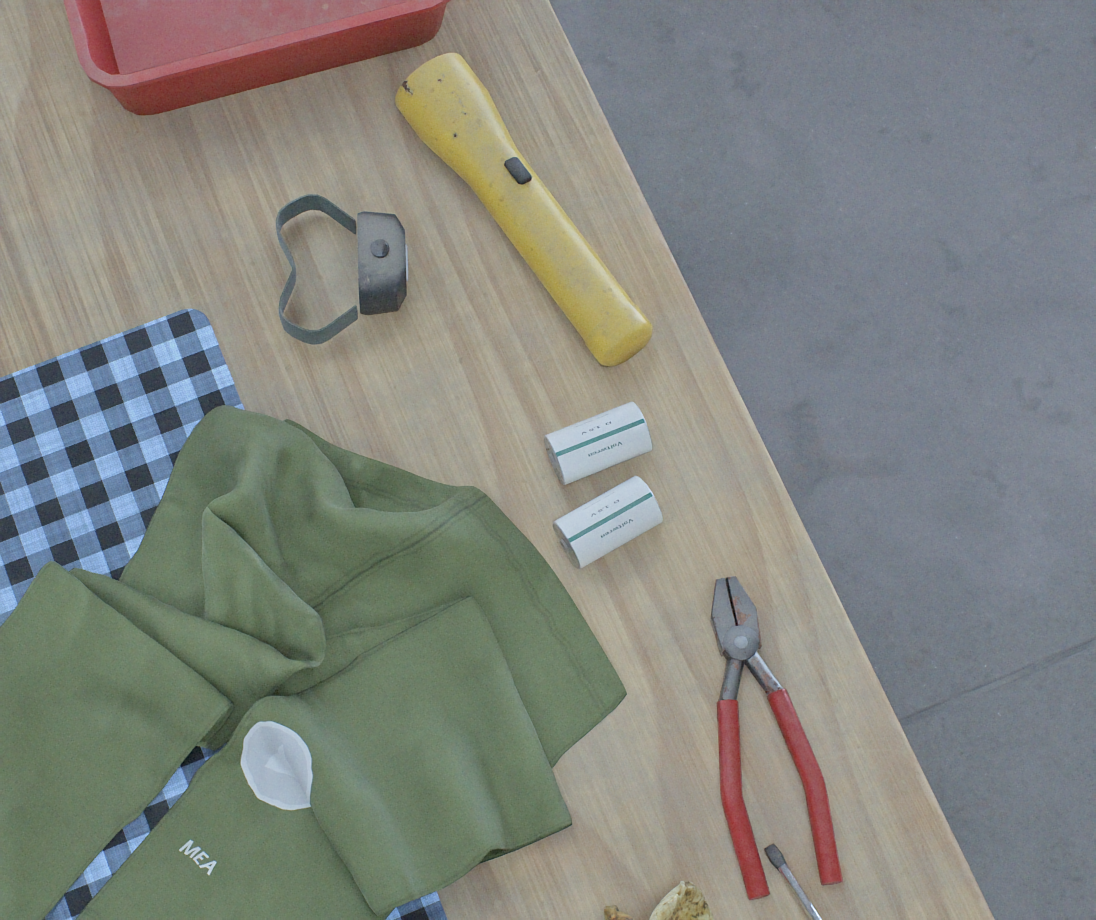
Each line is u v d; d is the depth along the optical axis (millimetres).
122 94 1395
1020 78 2425
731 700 1286
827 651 1309
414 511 1338
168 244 1404
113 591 1304
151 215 1411
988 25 2449
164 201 1414
